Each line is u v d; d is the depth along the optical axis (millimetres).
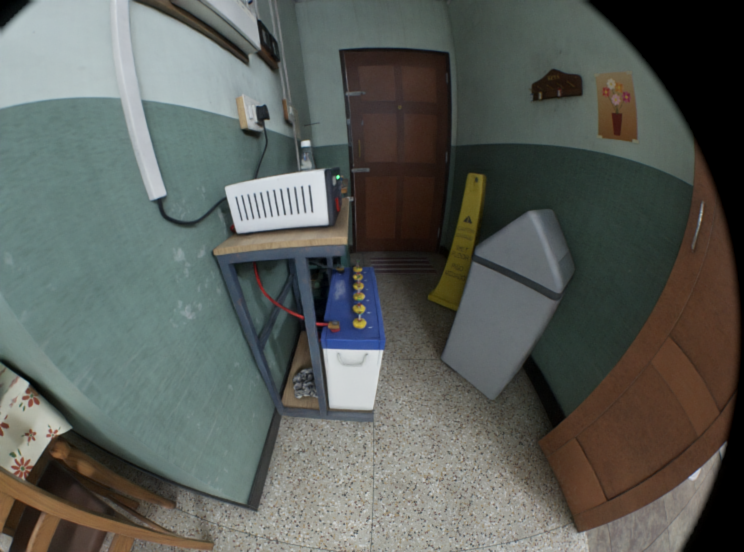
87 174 189
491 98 832
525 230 535
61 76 84
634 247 296
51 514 189
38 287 157
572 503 423
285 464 850
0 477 119
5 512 105
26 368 277
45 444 286
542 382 832
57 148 135
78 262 206
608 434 353
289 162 1085
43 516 173
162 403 361
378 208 2097
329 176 404
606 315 466
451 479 697
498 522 523
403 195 1961
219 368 553
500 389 842
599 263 477
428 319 1437
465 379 1034
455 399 960
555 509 461
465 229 1200
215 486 498
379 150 1727
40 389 373
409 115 1456
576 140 401
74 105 127
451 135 1480
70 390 230
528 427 757
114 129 203
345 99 1466
